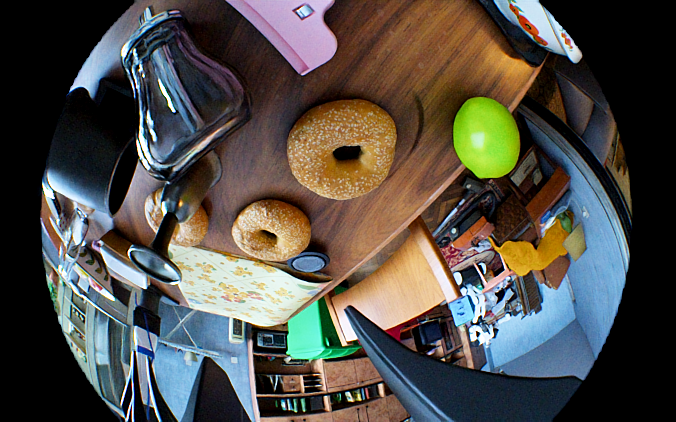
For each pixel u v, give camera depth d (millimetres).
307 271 287
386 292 431
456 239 1596
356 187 164
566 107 379
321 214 225
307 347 1435
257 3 57
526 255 1142
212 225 213
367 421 1642
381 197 217
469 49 93
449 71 114
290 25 75
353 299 512
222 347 1921
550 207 662
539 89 597
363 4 74
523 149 1041
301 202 207
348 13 80
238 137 143
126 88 61
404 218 249
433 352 3109
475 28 74
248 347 2037
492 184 1310
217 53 85
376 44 100
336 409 1722
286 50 93
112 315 449
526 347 2471
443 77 119
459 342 3541
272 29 78
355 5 74
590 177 299
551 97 599
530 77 94
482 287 3237
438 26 82
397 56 108
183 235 183
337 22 85
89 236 167
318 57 95
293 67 104
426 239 333
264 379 1888
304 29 78
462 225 1568
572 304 1622
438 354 3163
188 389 1214
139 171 133
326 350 1359
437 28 84
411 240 369
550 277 1315
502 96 123
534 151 816
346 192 167
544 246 970
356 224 245
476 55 96
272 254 225
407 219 252
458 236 1574
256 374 1730
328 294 573
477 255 2373
